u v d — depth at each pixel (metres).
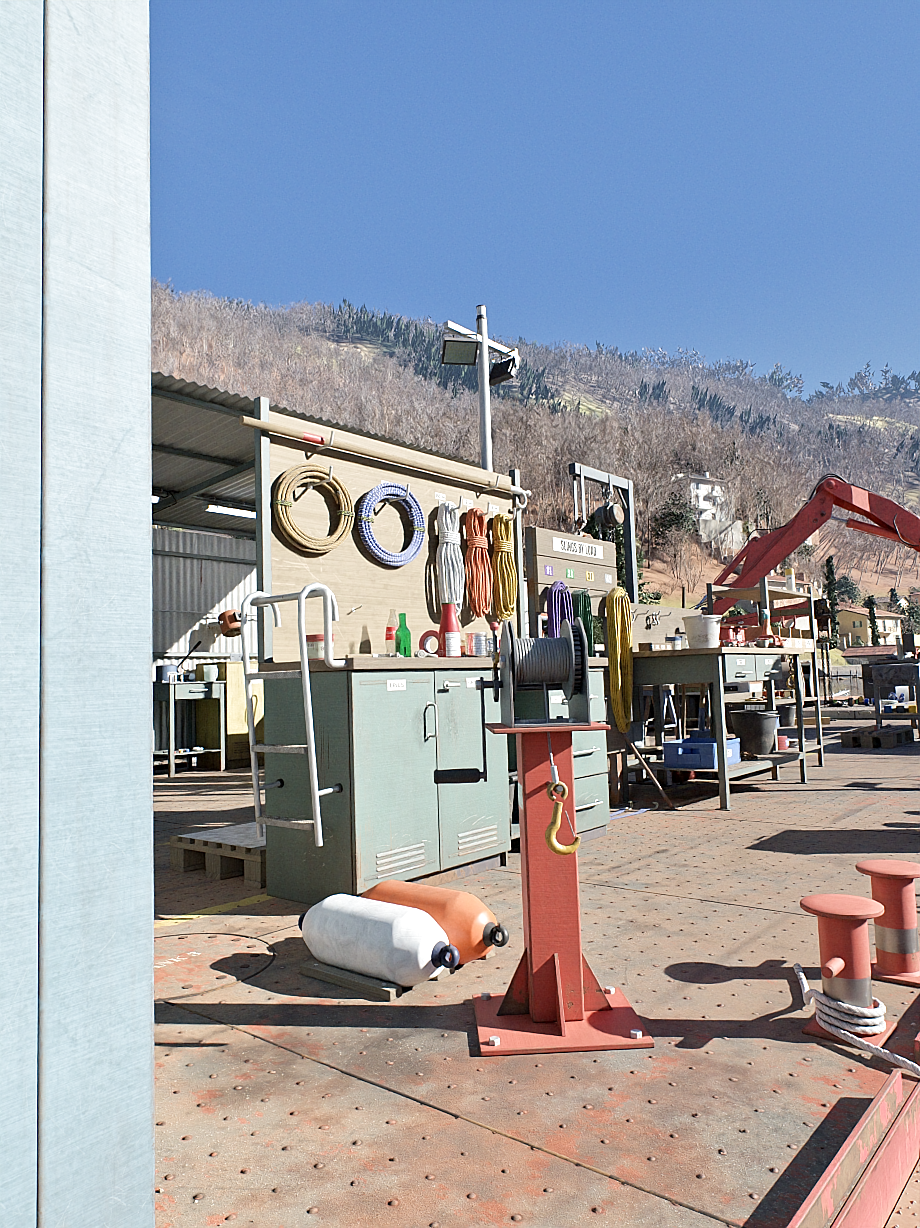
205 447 6.224
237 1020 1.857
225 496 7.467
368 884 2.719
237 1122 1.419
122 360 1.146
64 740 1.048
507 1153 1.300
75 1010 1.033
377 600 3.489
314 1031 1.785
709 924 2.451
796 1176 1.216
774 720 5.395
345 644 3.336
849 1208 1.142
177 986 2.069
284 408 5.648
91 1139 1.035
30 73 1.083
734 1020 1.768
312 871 2.816
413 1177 1.244
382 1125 1.394
